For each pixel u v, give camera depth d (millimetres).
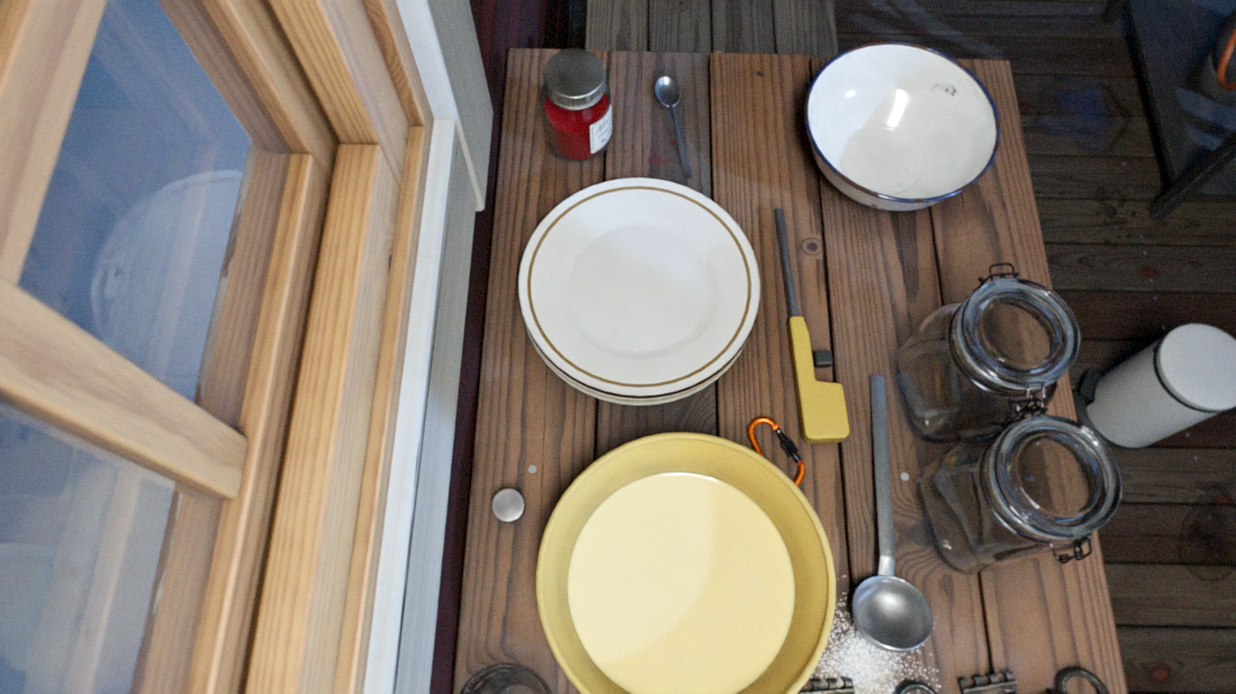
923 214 930
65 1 285
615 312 844
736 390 852
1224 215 1979
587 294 851
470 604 772
